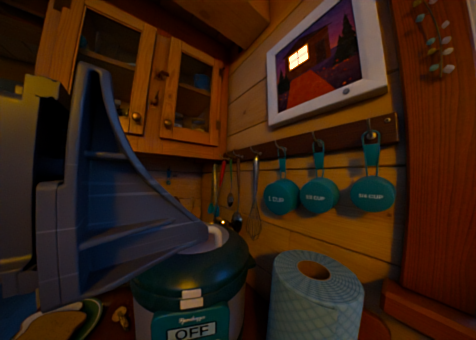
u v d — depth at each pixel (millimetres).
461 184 117
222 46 592
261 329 288
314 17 251
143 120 399
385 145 185
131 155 58
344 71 217
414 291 140
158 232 77
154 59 425
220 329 180
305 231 296
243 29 419
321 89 254
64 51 280
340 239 233
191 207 768
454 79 120
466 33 110
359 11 186
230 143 587
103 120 58
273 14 382
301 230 304
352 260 214
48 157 55
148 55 397
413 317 123
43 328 217
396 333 156
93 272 53
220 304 185
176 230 85
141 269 61
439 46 123
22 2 343
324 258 184
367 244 198
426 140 140
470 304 105
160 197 79
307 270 180
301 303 120
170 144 469
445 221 125
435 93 132
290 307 129
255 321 309
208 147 557
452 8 116
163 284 172
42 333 210
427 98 138
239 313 234
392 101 176
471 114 111
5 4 360
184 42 485
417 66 143
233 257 233
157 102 437
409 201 152
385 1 173
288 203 286
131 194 67
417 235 143
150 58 401
